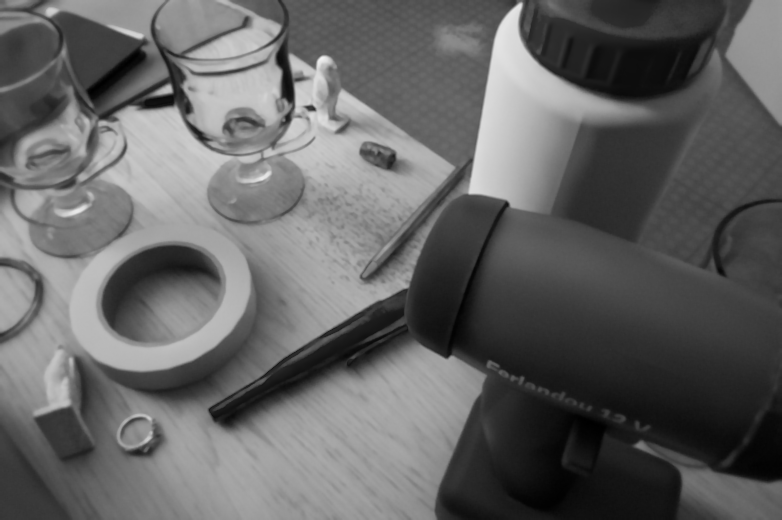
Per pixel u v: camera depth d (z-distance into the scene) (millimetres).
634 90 213
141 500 335
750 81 1940
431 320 197
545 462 264
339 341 375
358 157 487
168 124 505
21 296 408
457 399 371
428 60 2000
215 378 377
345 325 380
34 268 421
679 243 1582
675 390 176
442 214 203
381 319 384
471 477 303
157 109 516
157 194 461
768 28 1841
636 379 178
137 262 405
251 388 360
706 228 1612
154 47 556
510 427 244
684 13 208
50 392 347
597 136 222
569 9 209
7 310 402
